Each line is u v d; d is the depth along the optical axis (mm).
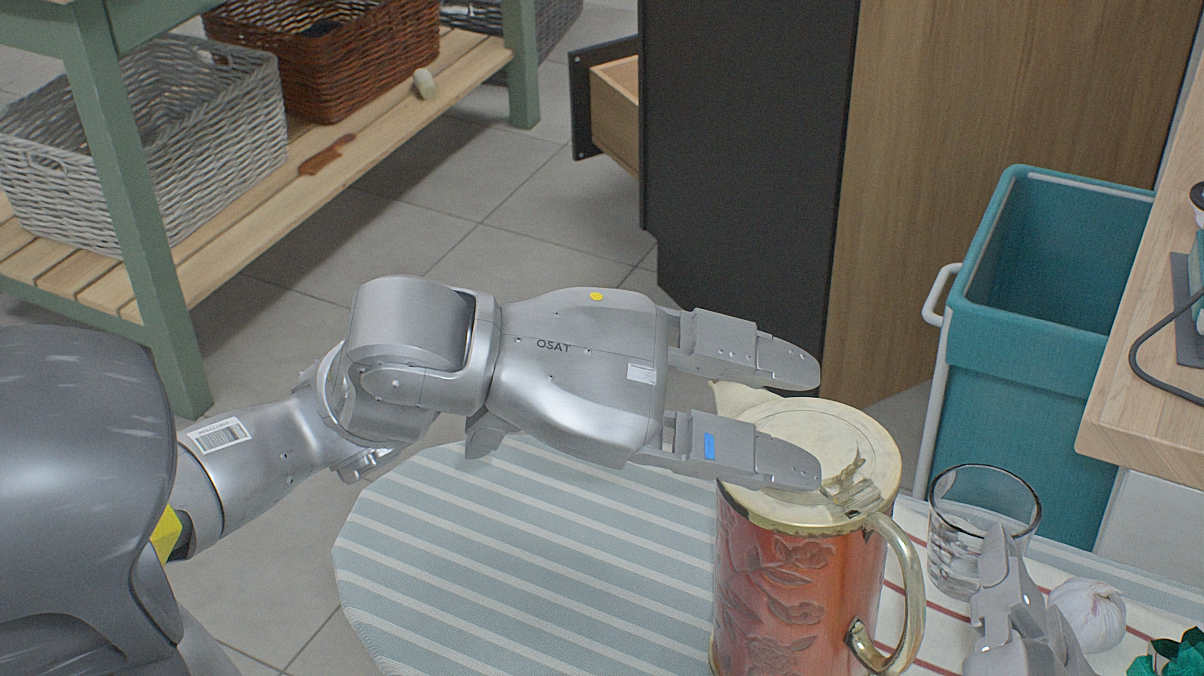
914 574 645
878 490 670
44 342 435
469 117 3319
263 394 2446
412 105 2912
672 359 632
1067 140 2250
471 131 3258
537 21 3427
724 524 706
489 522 911
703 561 878
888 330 2285
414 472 954
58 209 2415
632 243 2834
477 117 3318
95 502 410
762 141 2151
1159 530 1004
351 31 2773
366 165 2705
